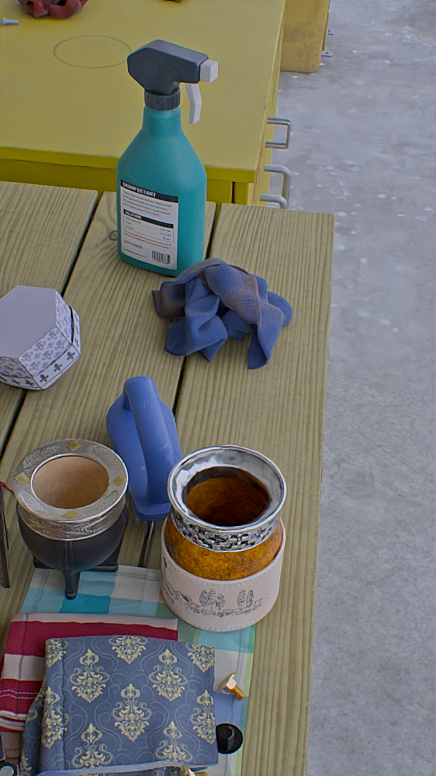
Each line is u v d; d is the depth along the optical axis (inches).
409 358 100.21
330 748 69.21
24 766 28.96
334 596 78.59
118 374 42.09
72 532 31.11
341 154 129.63
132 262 47.56
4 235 49.20
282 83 143.88
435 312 105.93
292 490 37.74
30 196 51.89
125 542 35.58
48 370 39.86
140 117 56.98
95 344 43.45
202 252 47.42
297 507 37.13
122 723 29.53
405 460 89.80
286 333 44.58
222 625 32.71
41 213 50.78
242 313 42.32
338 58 150.86
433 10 166.12
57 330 39.29
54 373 40.15
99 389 41.36
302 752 30.04
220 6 69.19
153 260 46.85
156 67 41.81
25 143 54.26
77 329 40.87
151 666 30.96
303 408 41.07
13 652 30.96
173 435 37.55
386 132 134.51
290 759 29.86
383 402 95.29
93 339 43.69
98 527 31.39
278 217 51.47
